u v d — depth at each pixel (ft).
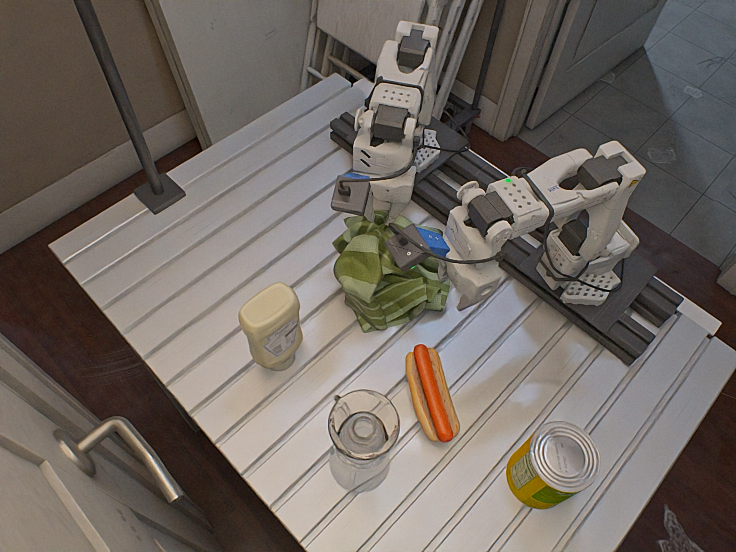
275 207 2.895
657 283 2.568
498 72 6.734
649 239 6.541
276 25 6.270
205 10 5.574
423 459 2.222
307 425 2.279
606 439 2.292
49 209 6.199
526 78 6.500
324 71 6.704
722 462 5.128
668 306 2.501
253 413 2.337
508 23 6.212
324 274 2.682
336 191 1.922
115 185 6.678
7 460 1.307
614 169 1.817
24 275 5.944
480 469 2.208
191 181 2.974
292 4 6.283
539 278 2.534
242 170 3.027
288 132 3.200
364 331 2.515
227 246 2.749
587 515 2.135
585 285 2.460
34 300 5.784
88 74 5.584
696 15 9.210
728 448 5.203
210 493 4.821
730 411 5.406
